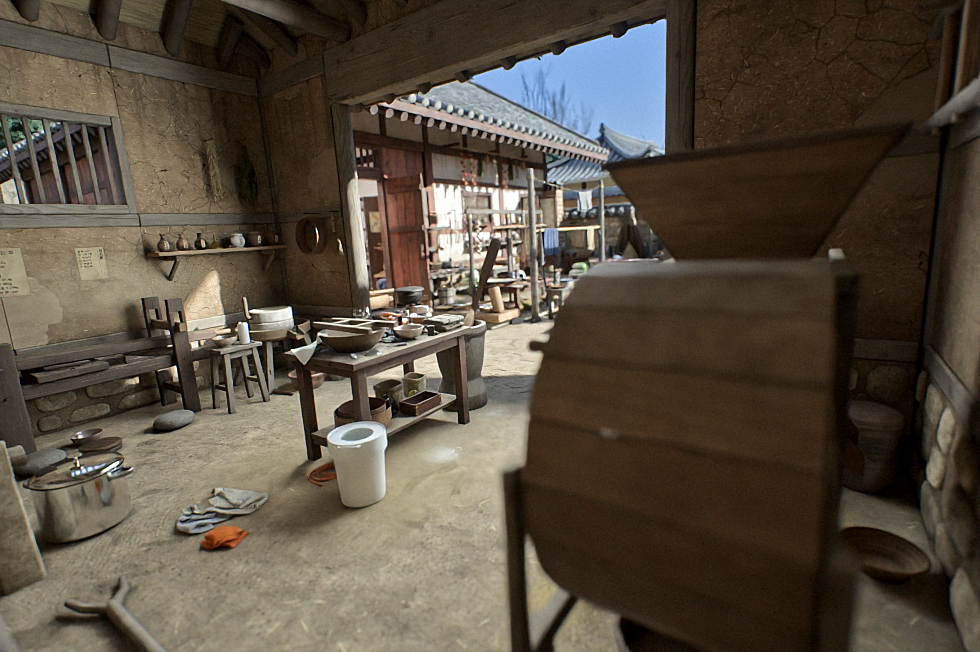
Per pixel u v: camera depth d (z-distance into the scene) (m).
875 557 1.577
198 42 3.803
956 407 1.485
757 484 0.581
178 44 3.620
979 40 1.568
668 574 0.660
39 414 3.128
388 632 1.402
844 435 1.015
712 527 0.608
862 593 1.440
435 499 2.097
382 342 2.551
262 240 4.142
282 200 4.329
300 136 4.021
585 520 0.717
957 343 1.581
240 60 4.083
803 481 0.555
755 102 2.156
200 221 3.869
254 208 4.246
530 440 0.763
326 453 2.622
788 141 0.996
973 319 1.437
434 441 2.693
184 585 1.651
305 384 2.467
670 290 0.777
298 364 2.449
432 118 6.821
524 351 4.596
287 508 2.096
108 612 1.508
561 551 0.764
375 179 7.592
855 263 2.056
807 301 0.656
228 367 3.322
